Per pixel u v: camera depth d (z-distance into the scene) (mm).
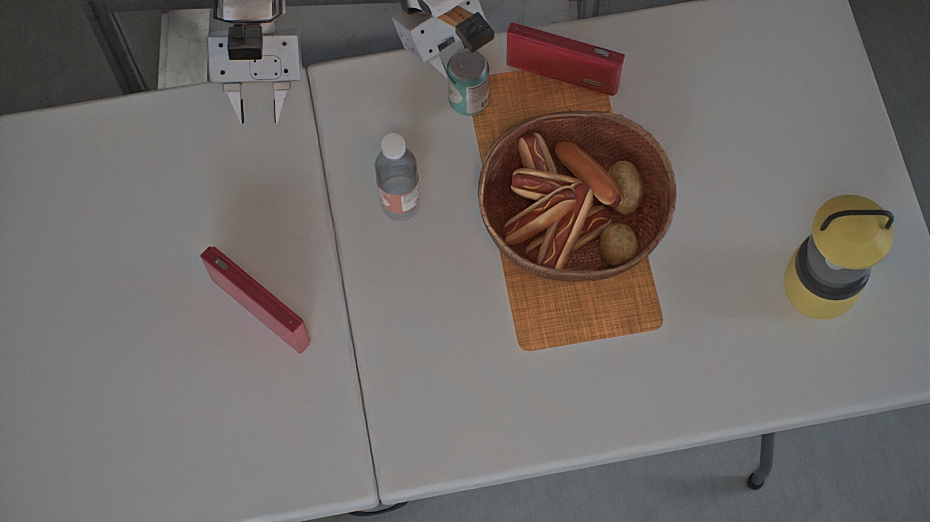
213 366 2132
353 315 2163
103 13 2442
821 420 2111
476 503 2799
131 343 2147
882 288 2174
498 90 2309
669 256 2197
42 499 2056
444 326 2154
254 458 2077
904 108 3134
